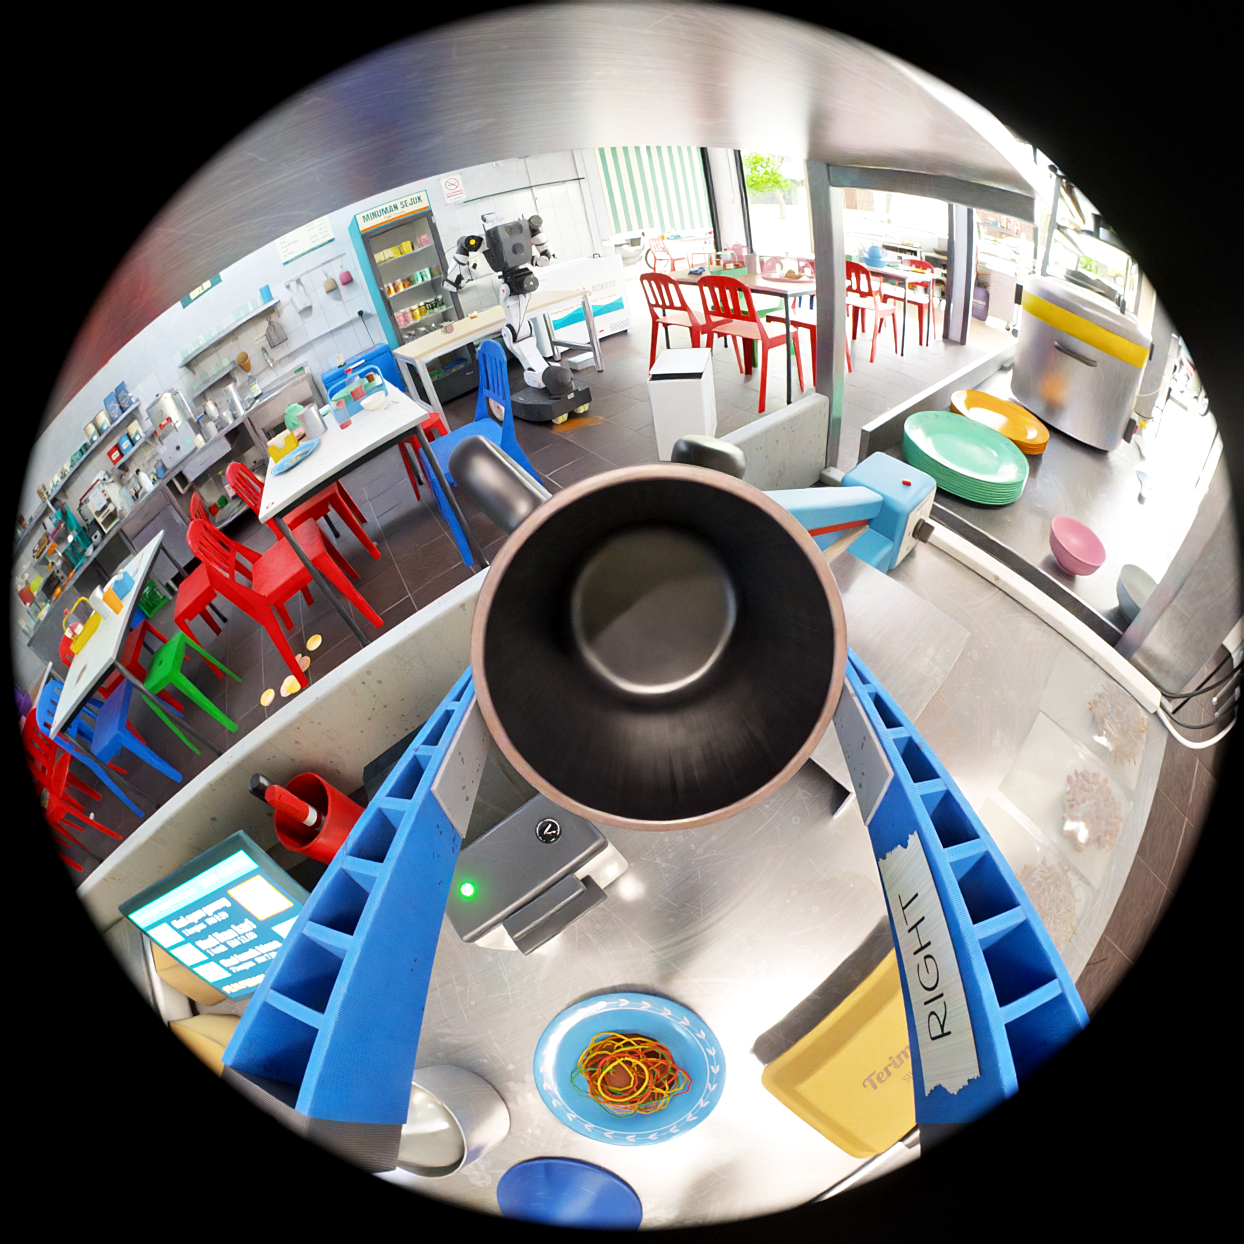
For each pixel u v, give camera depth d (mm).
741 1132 168
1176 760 726
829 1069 154
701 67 74
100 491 1883
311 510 1867
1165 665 274
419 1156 132
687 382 1928
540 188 3169
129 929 209
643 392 2971
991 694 364
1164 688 280
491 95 78
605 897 263
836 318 450
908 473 451
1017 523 572
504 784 314
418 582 2004
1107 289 817
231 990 223
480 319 2867
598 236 3843
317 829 309
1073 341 555
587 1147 171
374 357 2947
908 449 675
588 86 87
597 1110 193
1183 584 228
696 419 2064
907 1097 121
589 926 308
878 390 2628
